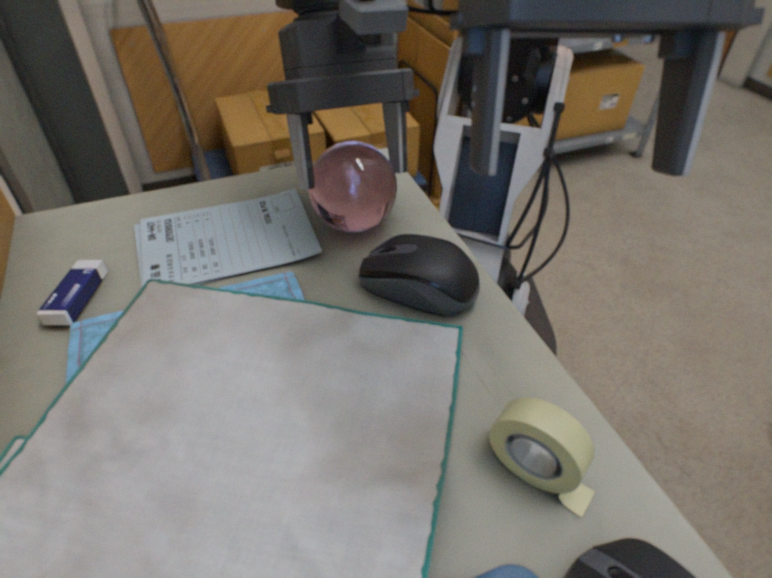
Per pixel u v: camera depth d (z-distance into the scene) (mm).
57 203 1301
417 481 306
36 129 1287
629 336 1545
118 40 1654
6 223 476
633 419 1341
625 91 2084
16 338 394
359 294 433
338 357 380
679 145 239
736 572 1081
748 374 1450
